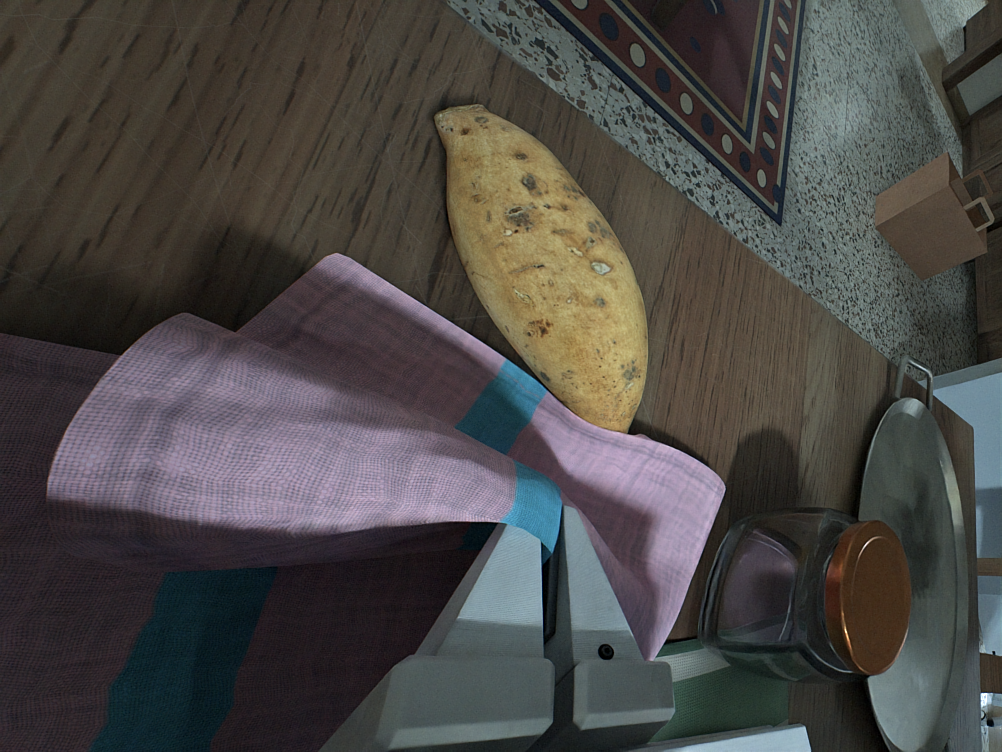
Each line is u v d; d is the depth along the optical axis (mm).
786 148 1440
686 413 239
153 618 107
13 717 92
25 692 93
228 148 126
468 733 66
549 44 865
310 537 85
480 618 79
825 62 1712
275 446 73
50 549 99
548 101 199
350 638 129
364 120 149
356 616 131
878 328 1815
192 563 90
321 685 122
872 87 2028
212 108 124
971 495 576
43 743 93
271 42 134
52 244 104
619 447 189
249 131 129
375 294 145
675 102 1094
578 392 168
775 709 262
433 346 154
